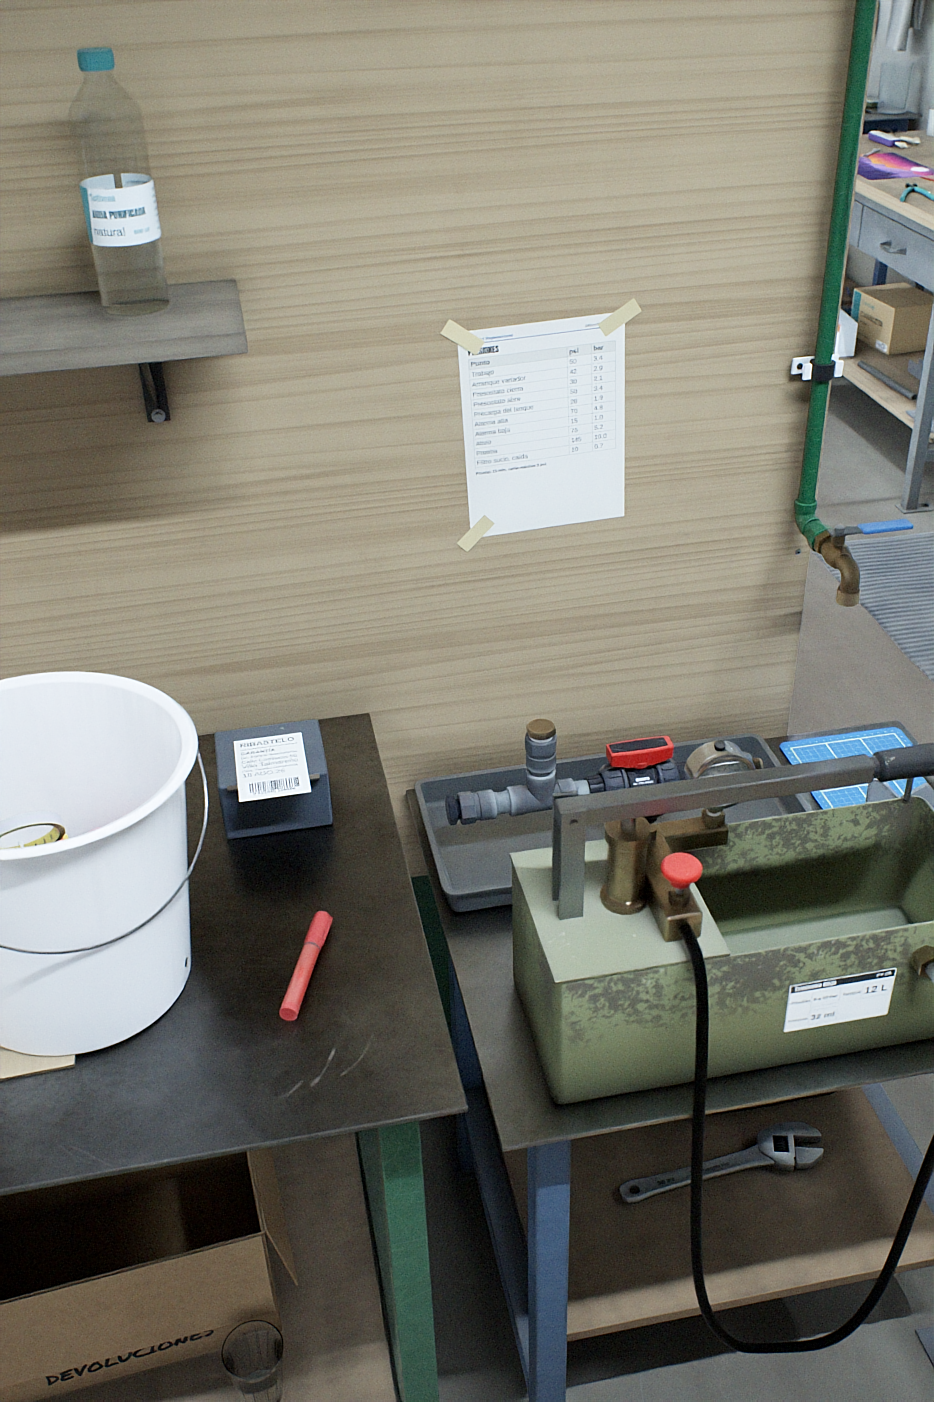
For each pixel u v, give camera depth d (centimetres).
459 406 150.6
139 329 124.6
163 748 126.5
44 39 123.5
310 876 142.8
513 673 171.5
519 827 168.9
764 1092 133.2
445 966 203.9
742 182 143.3
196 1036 124.3
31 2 121.8
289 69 128.9
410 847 183.5
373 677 167.7
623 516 162.3
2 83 124.8
